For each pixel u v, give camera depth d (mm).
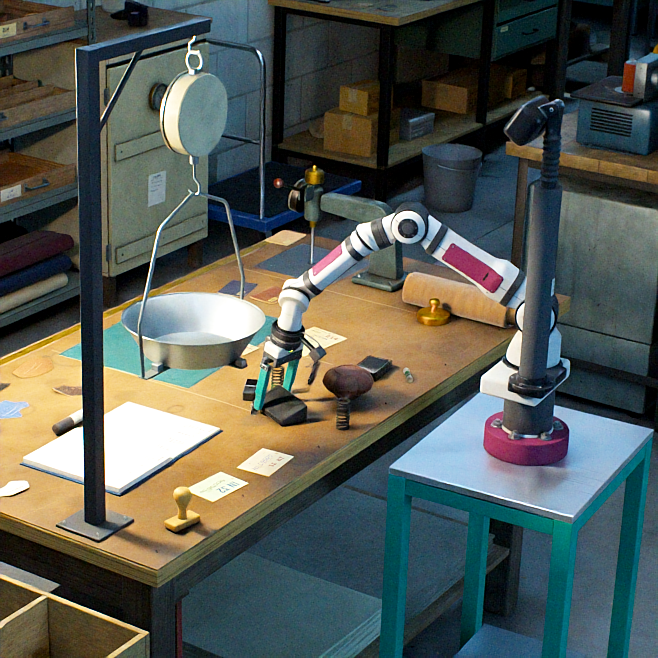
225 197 7220
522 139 3113
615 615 3728
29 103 5878
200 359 3121
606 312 5631
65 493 3189
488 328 4043
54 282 6202
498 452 3421
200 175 6745
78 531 3045
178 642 3681
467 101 8517
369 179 8133
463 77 8692
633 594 3719
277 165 7688
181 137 3010
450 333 4004
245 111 7743
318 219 4356
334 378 3569
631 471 3509
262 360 3487
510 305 3348
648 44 10034
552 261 3203
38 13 5831
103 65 6131
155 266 6903
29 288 6103
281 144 7901
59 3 6511
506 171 8346
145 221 6505
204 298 3322
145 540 3036
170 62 6415
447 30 8380
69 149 6334
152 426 3453
